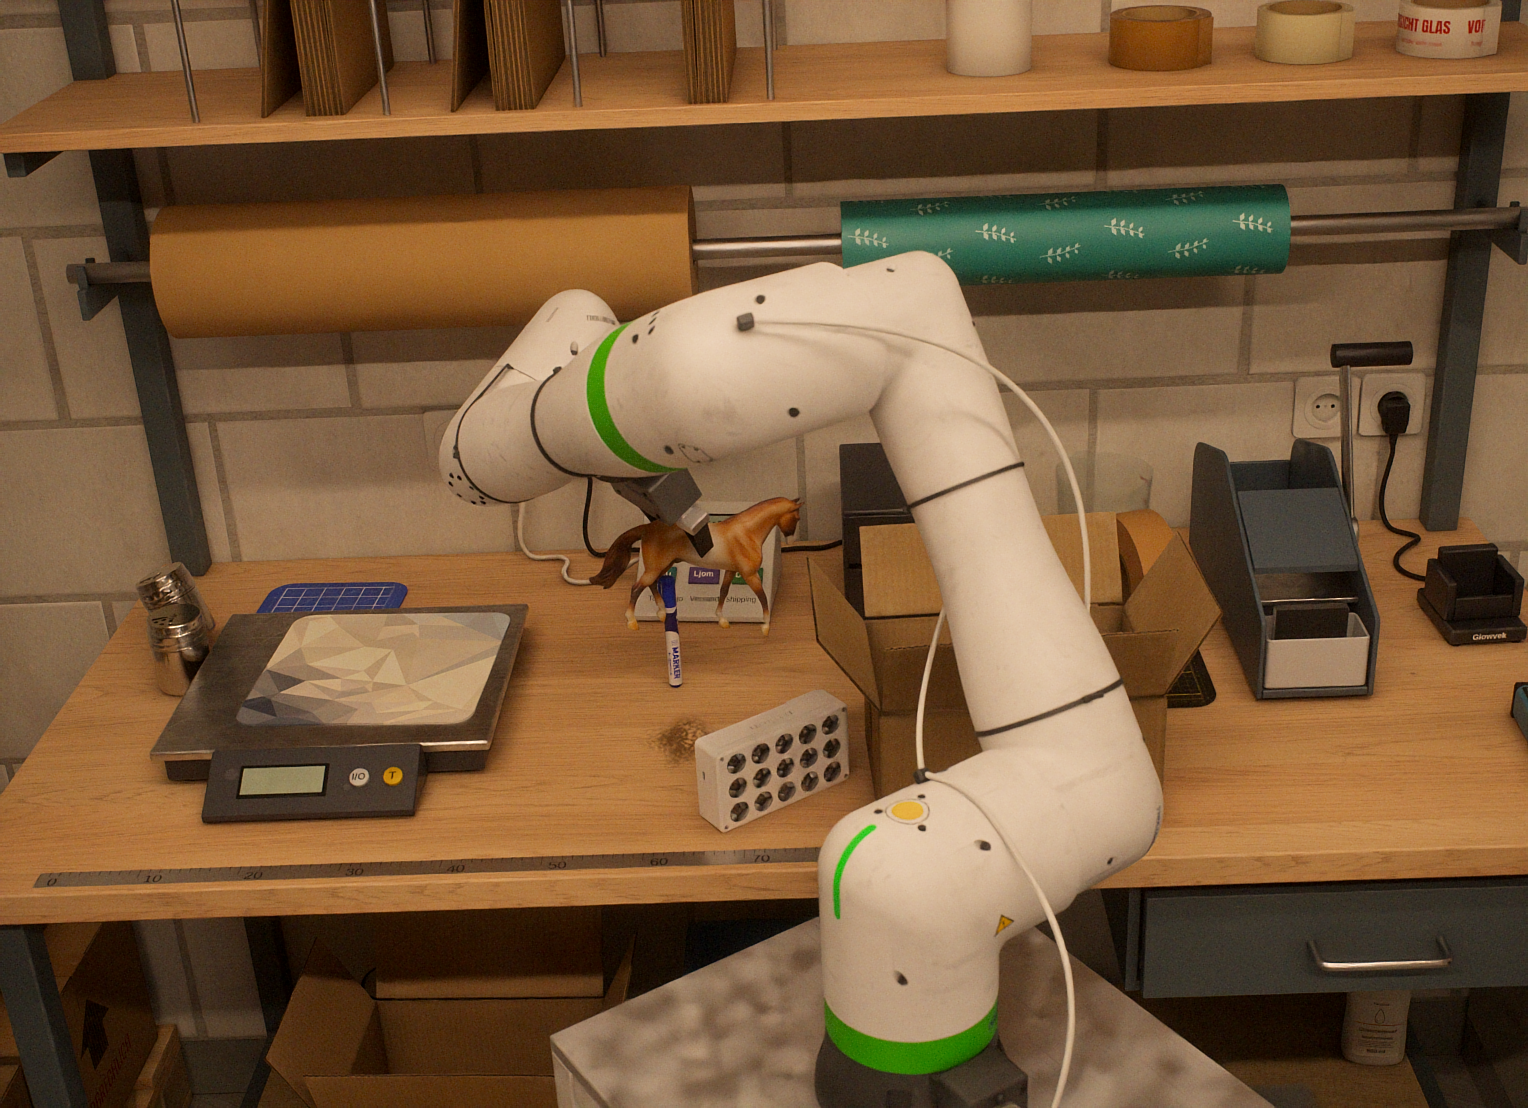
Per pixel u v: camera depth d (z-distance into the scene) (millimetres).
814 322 1381
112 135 1941
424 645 2158
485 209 2093
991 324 2368
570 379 1510
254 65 2230
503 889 1827
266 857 1872
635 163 2280
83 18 2158
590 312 1799
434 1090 2183
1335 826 1845
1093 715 1454
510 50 1918
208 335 2150
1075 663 1458
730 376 1359
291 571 2469
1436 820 1847
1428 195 2297
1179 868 1816
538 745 2045
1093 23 2208
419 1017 2490
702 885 1825
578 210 2087
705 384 1358
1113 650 1735
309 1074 2170
